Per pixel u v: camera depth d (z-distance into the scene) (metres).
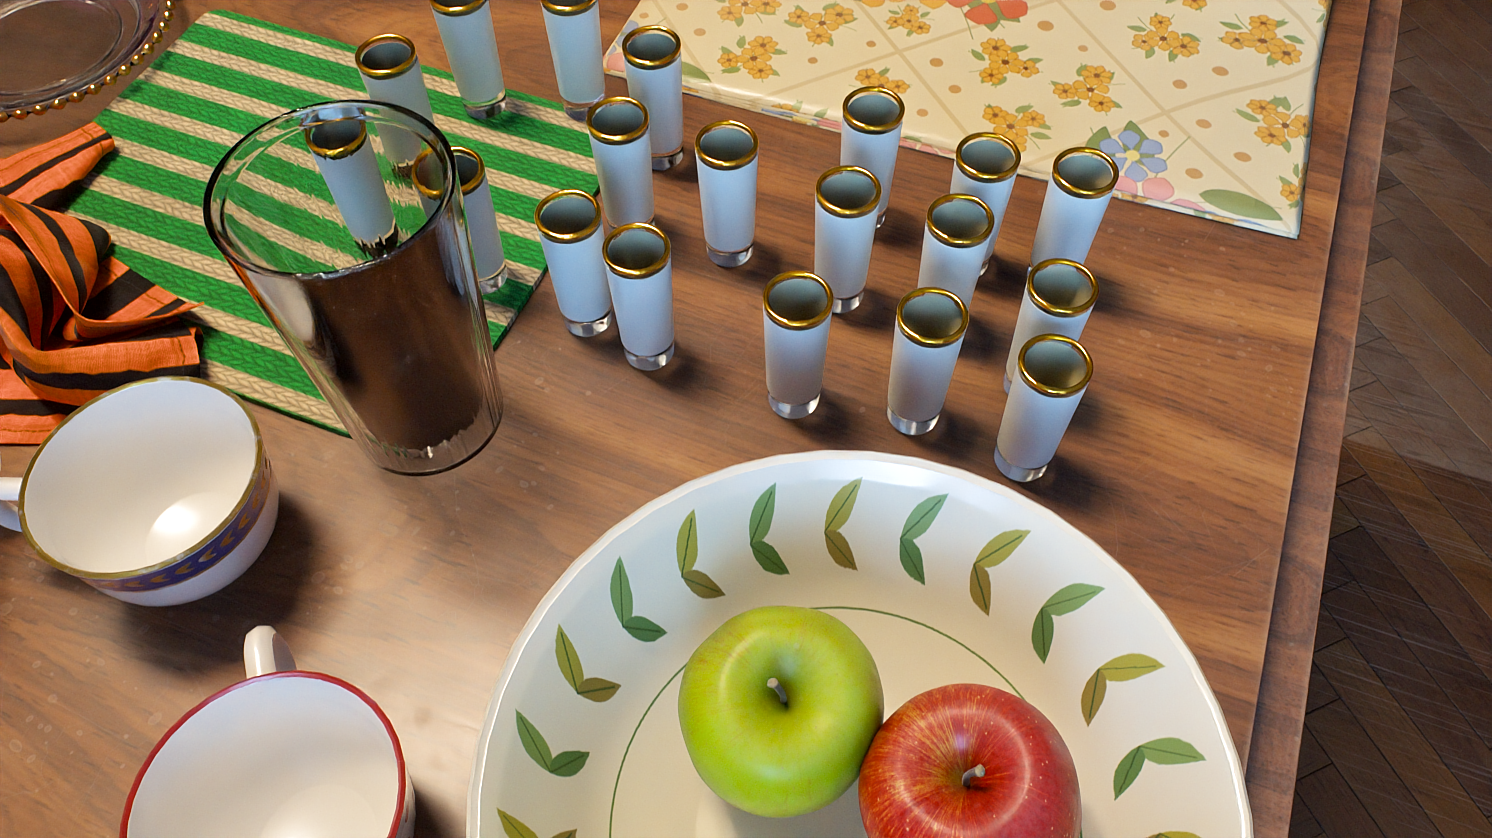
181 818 0.382
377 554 0.475
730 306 0.546
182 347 0.511
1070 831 0.338
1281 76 0.627
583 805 0.378
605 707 0.393
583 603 0.381
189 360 0.510
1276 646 0.473
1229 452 0.498
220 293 0.549
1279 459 0.496
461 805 0.418
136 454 0.470
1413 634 1.244
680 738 0.411
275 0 0.680
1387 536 1.310
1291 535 0.502
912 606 0.423
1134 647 0.373
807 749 0.348
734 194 0.515
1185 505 0.484
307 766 0.413
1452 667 1.223
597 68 0.589
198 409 0.463
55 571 0.472
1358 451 1.374
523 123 0.613
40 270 0.511
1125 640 0.376
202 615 0.461
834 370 0.525
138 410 0.458
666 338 0.510
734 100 0.623
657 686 0.410
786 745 0.349
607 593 0.388
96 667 0.449
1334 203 0.579
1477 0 1.845
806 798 0.354
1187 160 0.592
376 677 0.445
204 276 0.555
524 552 0.475
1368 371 1.439
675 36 0.546
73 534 0.445
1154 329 0.536
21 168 0.588
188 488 0.482
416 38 0.659
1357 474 1.356
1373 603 1.267
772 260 0.562
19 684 0.445
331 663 0.449
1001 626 0.410
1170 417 0.508
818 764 0.348
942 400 0.487
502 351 0.533
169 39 0.661
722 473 0.399
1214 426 0.506
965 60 0.638
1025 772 0.335
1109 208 0.579
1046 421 0.447
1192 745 0.352
